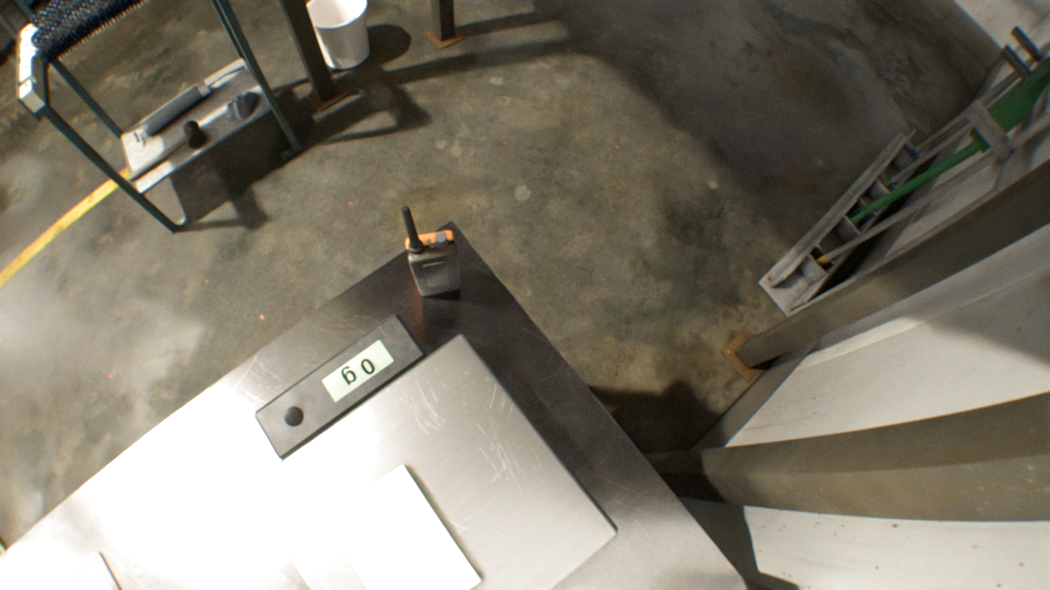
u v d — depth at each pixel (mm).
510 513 475
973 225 634
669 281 1645
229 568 479
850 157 1950
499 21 2054
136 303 1474
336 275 1567
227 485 514
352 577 439
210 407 545
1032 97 803
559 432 570
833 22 2361
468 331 606
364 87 1861
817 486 481
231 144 1729
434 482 481
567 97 1905
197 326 1467
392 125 1797
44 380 1335
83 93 1203
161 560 470
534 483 487
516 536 467
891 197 1510
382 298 613
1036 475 213
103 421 1318
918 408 603
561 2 2139
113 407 1340
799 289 1663
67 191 1613
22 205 1574
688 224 1732
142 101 1797
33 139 1704
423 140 1779
